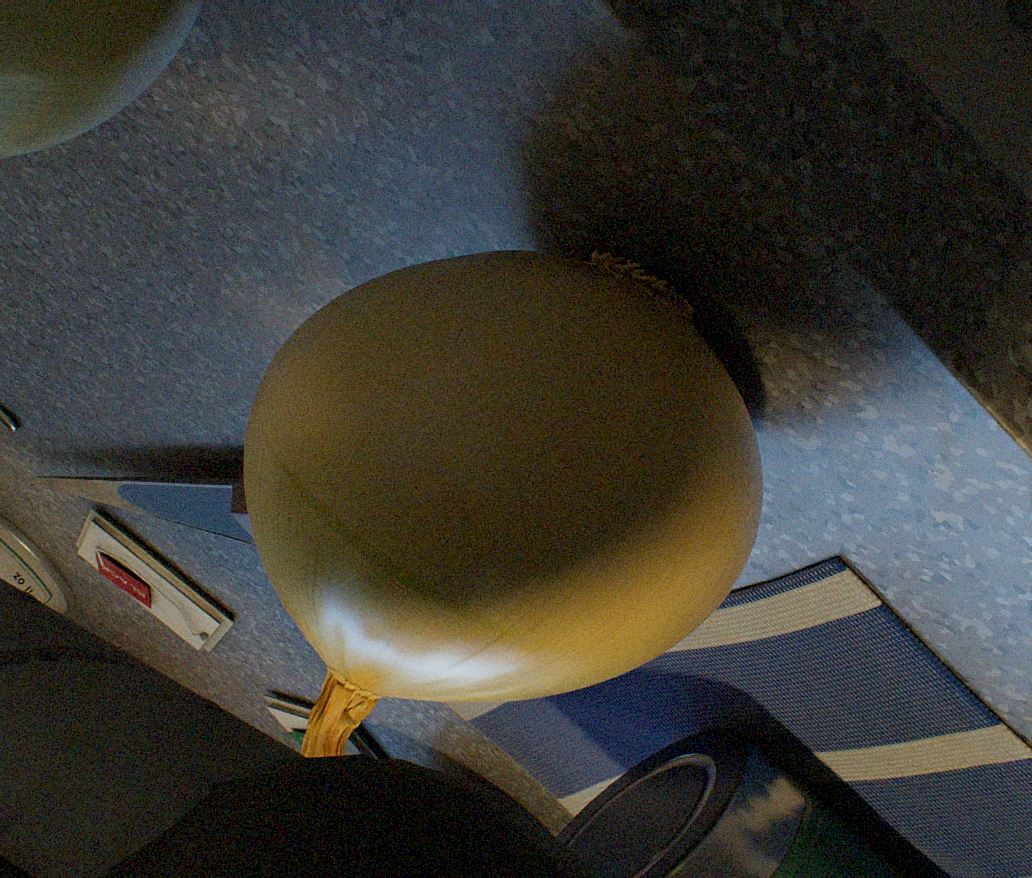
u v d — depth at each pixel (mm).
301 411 300
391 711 608
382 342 298
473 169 342
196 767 121
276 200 395
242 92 370
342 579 298
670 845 414
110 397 544
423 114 338
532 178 333
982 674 370
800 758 448
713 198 307
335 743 327
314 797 116
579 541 288
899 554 355
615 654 306
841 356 319
